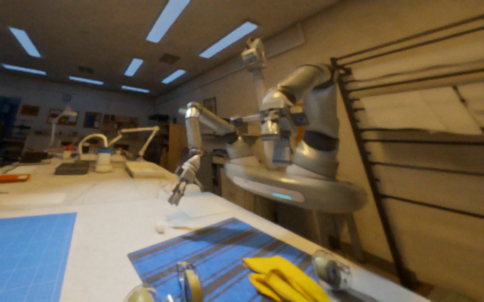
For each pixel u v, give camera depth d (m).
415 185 1.342
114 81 5.589
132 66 4.191
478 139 1.154
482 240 1.093
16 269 0.353
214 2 2.123
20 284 0.320
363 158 1.406
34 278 0.334
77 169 1.158
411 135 1.395
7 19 2.746
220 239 0.511
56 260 0.385
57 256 0.397
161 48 3.309
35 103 5.591
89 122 6.096
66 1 2.276
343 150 1.749
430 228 1.258
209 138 3.706
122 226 0.551
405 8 1.529
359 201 0.551
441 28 1.176
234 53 3.305
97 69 4.637
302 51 2.261
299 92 0.413
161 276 0.360
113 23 2.661
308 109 0.604
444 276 1.184
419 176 1.333
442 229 1.217
